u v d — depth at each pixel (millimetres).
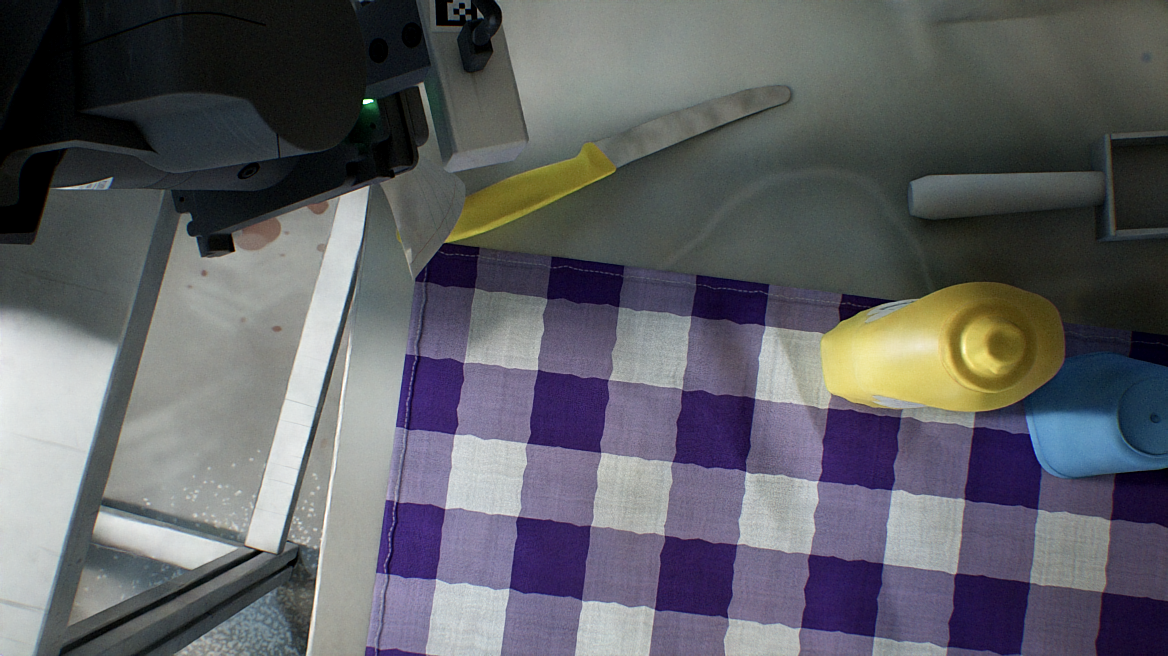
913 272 836
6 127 427
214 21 400
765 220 836
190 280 1736
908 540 826
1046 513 829
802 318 832
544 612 827
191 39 397
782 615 827
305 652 1720
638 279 833
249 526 1588
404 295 834
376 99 524
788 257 836
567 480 828
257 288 1736
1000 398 678
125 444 1729
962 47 840
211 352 1733
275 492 1589
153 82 400
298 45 427
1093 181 810
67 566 863
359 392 833
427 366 832
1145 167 833
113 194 857
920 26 840
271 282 1736
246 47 409
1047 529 828
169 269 1736
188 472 1728
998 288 683
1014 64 840
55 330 854
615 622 826
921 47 840
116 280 855
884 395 706
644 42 840
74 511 851
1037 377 684
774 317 832
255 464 1729
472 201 823
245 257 1737
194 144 431
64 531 850
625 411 830
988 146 838
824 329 832
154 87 400
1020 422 831
